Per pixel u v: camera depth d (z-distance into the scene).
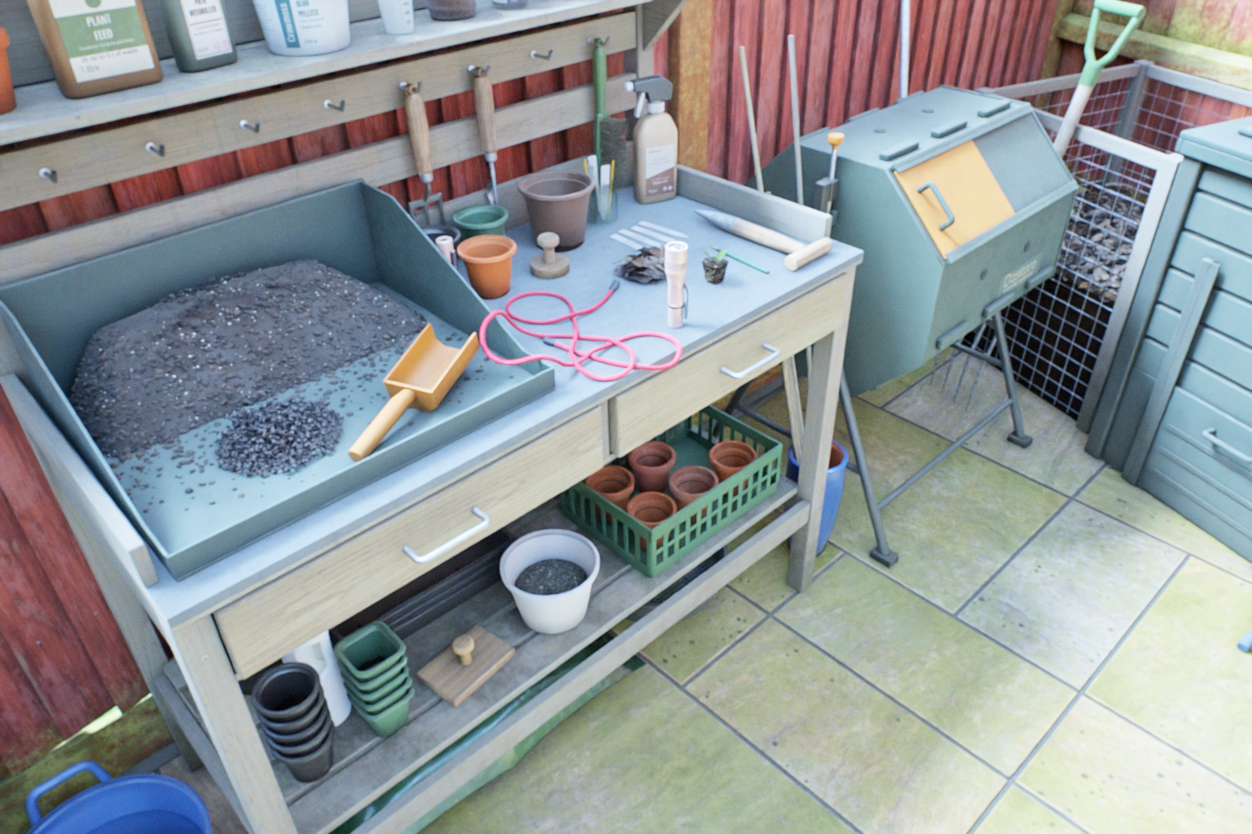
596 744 1.877
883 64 2.664
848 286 1.759
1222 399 2.225
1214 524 2.316
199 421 1.288
